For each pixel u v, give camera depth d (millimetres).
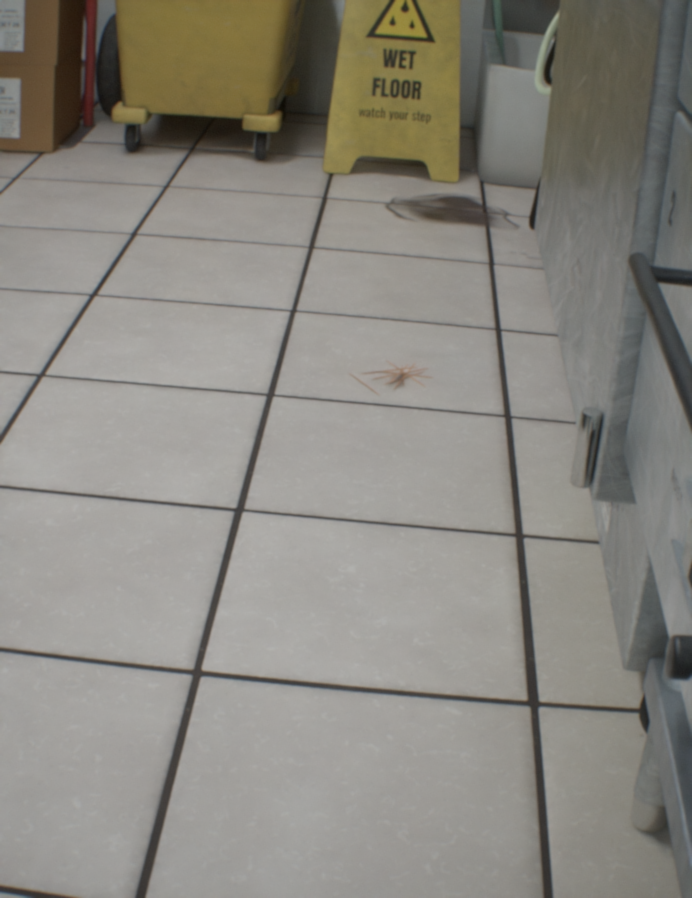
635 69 958
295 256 2313
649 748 1056
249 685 1243
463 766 1160
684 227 830
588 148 1191
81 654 1262
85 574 1387
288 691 1239
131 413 1728
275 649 1298
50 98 2763
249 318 2045
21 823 1047
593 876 1043
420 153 2788
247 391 1815
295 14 2848
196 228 2416
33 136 2801
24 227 2375
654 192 920
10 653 1254
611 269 1017
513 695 1258
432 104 2765
